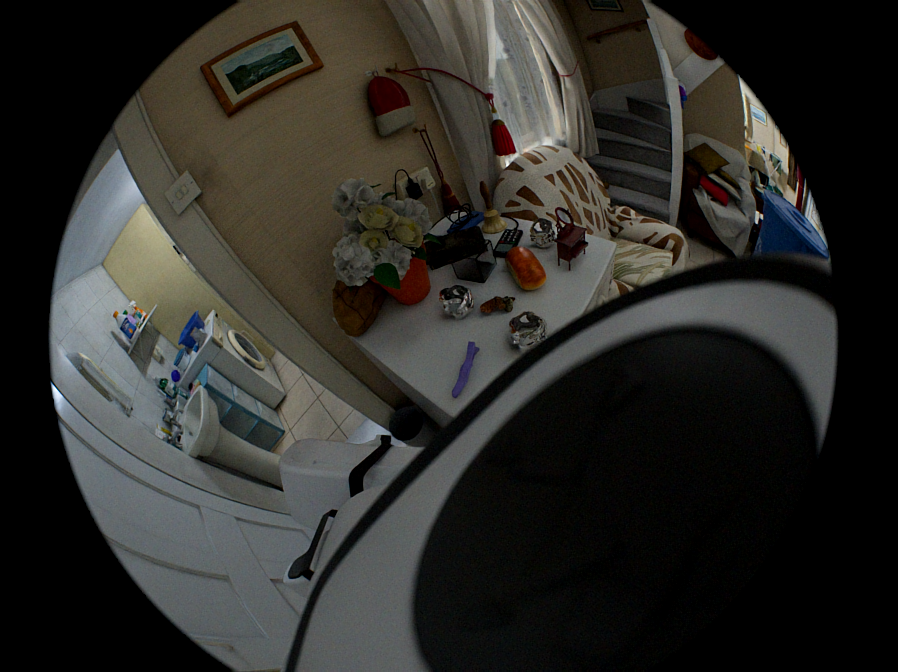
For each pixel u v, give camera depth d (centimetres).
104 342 53.5
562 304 51.9
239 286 57.6
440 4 33.0
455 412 46.0
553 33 64.2
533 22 58.7
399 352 58.9
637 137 133.1
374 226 47.8
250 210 52.6
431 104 73.3
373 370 109.9
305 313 78.6
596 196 101.6
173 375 113.9
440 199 98.4
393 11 31.1
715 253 128.7
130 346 82.8
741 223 88.4
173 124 20.6
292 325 74.8
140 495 26.3
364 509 9.0
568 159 90.4
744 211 85.9
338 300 60.3
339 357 95.0
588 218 98.1
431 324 60.8
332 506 13.2
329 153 60.8
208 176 38.4
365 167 71.3
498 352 50.5
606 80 132.2
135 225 82.2
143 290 109.3
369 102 59.0
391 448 20.0
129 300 98.2
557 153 89.1
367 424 152.5
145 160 19.0
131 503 19.7
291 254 67.6
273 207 57.2
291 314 75.0
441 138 84.5
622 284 83.6
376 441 23.1
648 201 136.3
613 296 83.2
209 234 45.1
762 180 66.2
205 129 29.9
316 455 16.9
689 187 123.7
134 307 95.2
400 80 60.1
